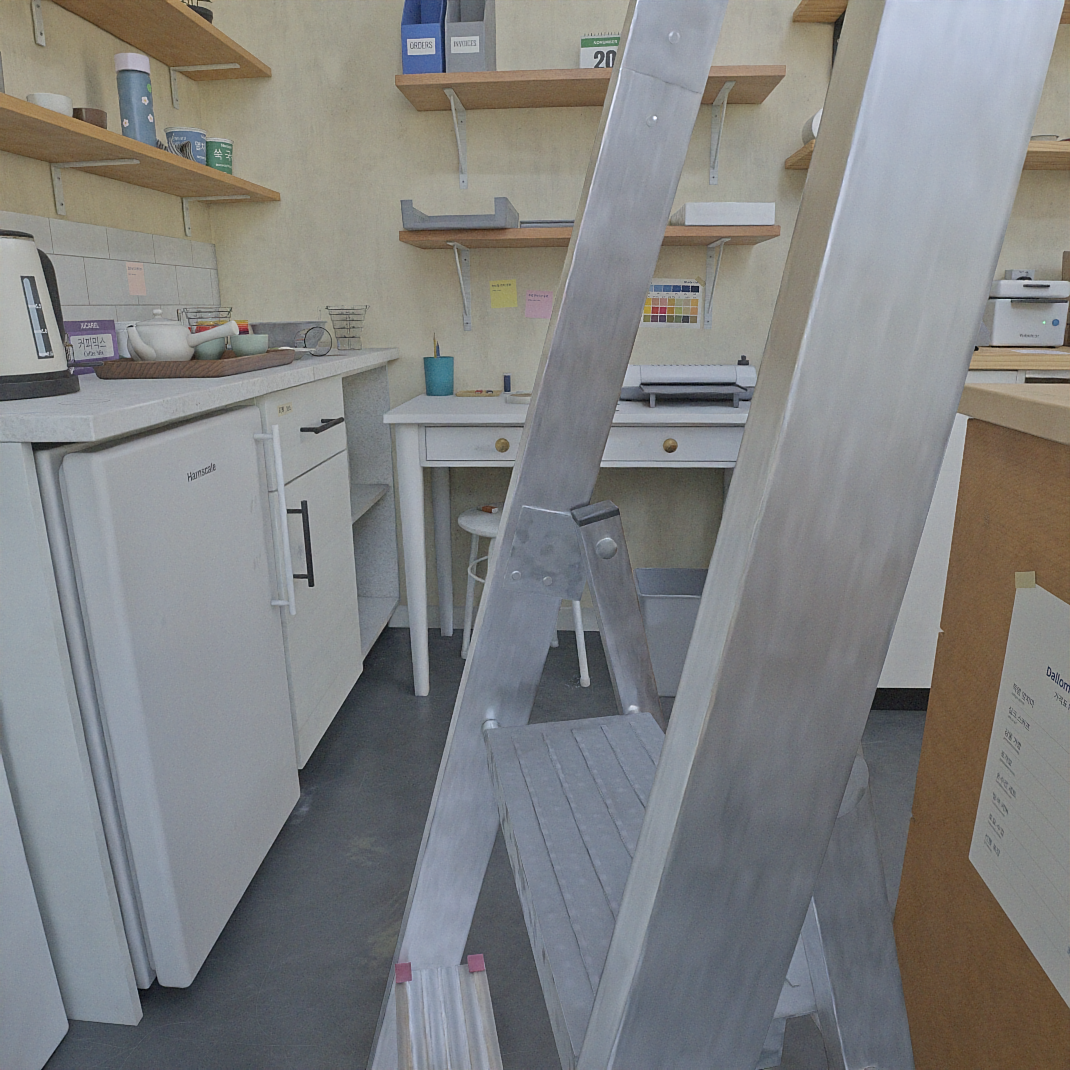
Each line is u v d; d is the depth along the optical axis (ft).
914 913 2.929
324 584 5.627
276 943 4.129
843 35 0.746
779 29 6.616
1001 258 6.981
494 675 1.998
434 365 7.237
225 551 4.064
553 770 1.738
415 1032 2.080
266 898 4.457
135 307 6.086
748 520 0.769
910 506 0.784
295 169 7.192
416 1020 2.117
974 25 0.702
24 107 3.816
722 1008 0.860
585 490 1.873
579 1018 1.117
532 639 1.982
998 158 0.732
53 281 3.846
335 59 6.916
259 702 4.503
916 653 6.110
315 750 5.997
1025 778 2.196
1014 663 2.271
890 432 0.764
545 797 1.641
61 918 3.469
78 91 5.344
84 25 5.373
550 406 1.792
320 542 5.535
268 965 3.984
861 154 0.705
